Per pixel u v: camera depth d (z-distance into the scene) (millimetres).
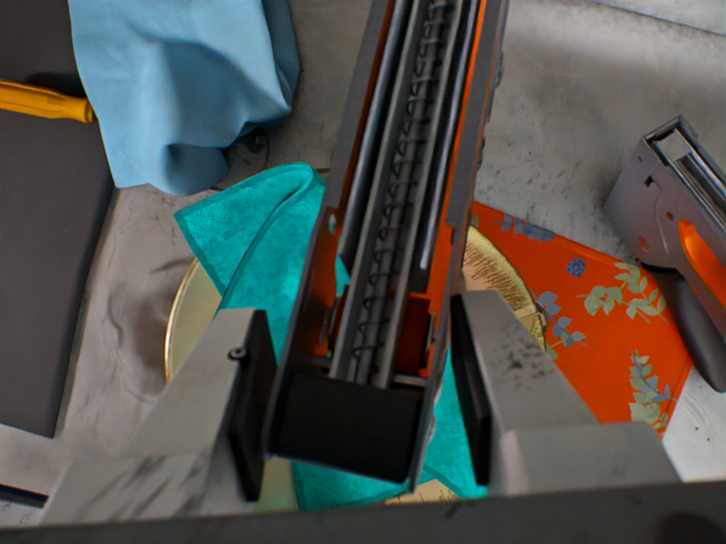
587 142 438
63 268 428
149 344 432
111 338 432
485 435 88
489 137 437
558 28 437
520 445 71
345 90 435
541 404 82
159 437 82
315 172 354
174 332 368
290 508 382
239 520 54
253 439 94
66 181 428
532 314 376
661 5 419
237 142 422
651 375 438
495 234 435
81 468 73
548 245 436
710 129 440
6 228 429
